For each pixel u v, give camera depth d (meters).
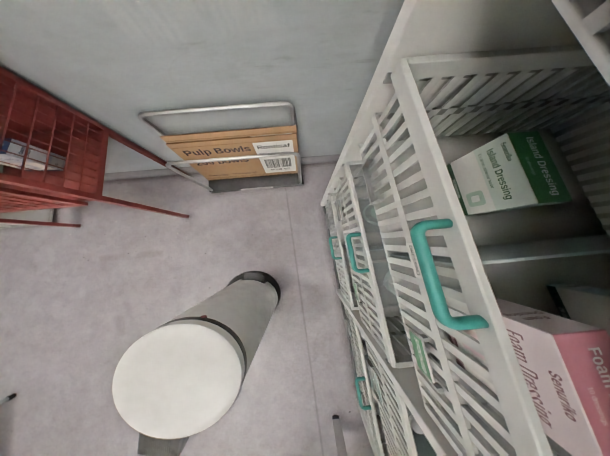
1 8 0.351
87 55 0.445
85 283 1.021
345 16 0.412
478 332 0.150
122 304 0.994
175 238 1.076
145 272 1.032
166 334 0.429
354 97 0.654
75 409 0.886
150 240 1.074
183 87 0.554
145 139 0.786
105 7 0.363
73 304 0.996
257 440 0.854
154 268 1.037
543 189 0.222
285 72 0.535
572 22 0.082
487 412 0.158
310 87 0.595
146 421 0.389
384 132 0.255
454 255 0.162
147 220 1.102
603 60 0.075
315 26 0.426
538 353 0.167
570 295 0.268
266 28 0.422
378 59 0.520
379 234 0.613
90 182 0.626
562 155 0.348
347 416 0.873
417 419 0.268
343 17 0.414
